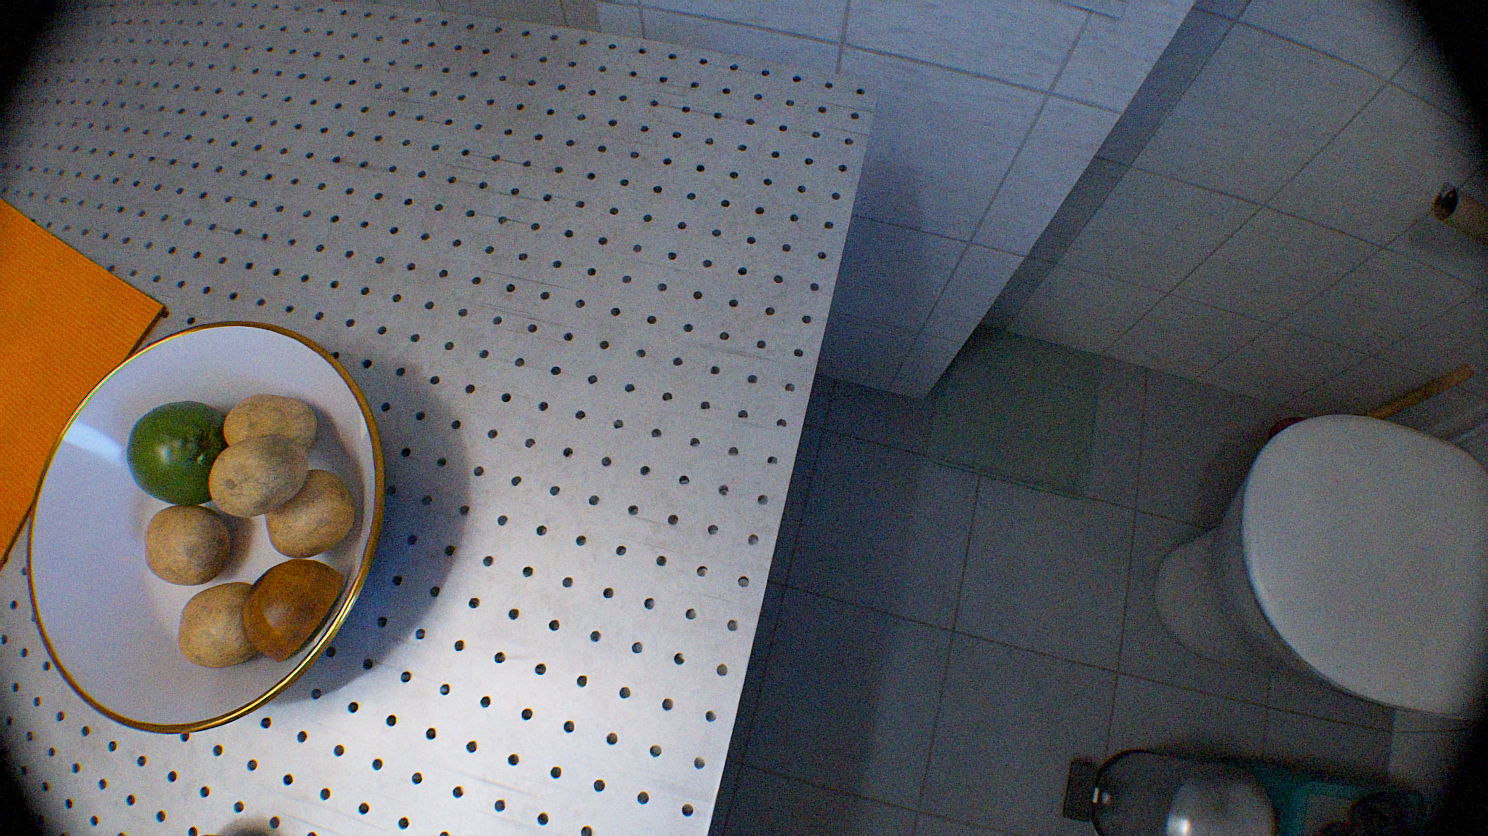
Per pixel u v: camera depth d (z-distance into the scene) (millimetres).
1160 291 1123
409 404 441
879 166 779
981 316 1006
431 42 544
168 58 548
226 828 358
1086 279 1154
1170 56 733
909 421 1314
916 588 1214
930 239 875
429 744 376
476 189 494
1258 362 1217
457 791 374
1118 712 1144
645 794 380
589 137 509
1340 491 797
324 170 502
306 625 337
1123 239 1037
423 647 393
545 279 470
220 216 490
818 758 1126
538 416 439
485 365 450
